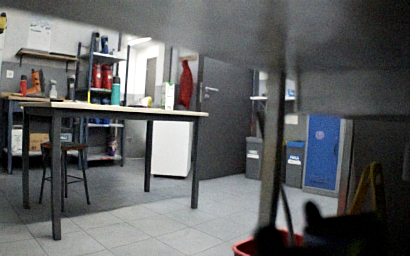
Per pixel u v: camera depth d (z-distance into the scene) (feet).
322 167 9.187
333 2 0.917
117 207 7.068
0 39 9.634
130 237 5.331
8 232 4.739
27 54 10.498
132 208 7.095
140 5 1.096
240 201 8.309
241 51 1.794
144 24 1.344
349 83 2.090
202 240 5.434
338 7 0.952
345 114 2.149
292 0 0.950
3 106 10.120
